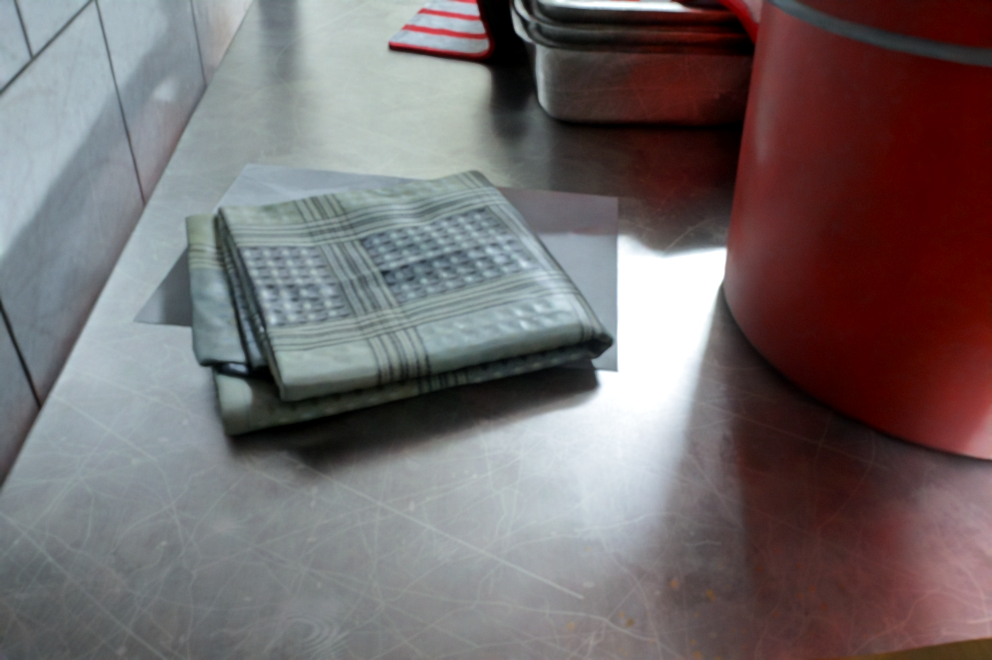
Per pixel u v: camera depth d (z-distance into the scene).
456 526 0.328
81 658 0.278
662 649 0.290
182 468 0.344
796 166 0.349
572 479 0.349
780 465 0.360
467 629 0.293
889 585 0.315
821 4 0.312
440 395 0.385
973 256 0.306
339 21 0.763
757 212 0.388
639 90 0.587
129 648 0.282
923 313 0.330
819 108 0.327
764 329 0.403
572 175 0.554
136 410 0.369
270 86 0.645
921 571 0.320
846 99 0.314
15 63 0.408
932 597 0.311
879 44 0.277
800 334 0.380
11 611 0.290
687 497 0.344
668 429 0.374
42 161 0.437
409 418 0.373
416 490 0.341
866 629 0.300
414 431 0.367
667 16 0.554
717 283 0.464
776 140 0.360
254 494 0.336
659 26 0.553
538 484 0.346
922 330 0.334
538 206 0.520
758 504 0.343
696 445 0.367
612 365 0.406
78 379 0.383
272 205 0.474
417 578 0.309
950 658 0.239
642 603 0.304
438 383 0.378
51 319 0.447
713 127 0.622
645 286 0.459
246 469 0.346
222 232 0.452
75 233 0.478
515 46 0.733
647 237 0.498
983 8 0.262
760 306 0.401
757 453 0.365
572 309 0.398
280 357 0.357
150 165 0.606
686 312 0.442
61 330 0.460
